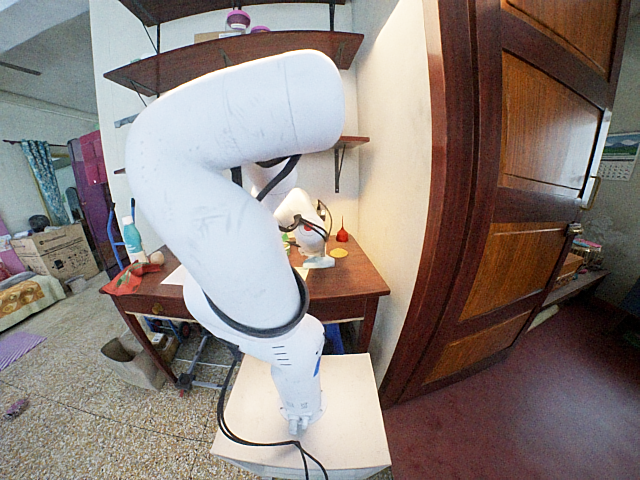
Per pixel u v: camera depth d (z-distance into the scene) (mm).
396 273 615
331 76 93
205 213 97
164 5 457
